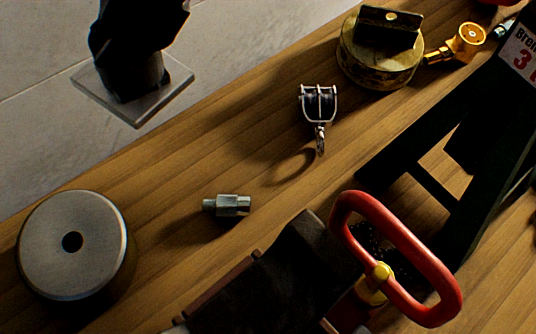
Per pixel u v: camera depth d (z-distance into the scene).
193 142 0.553
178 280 0.485
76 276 0.413
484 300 0.552
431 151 0.624
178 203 0.519
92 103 0.683
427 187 0.536
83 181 0.506
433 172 0.611
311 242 0.225
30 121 0.624
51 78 0.601
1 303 0.441
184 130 0.557
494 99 0.471
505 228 0.600
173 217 0.511
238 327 0.217
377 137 0.614
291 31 0.947
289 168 0.567
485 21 0.754
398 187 0.590
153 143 0.542
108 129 0.747
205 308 0.217
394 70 0.615
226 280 0.241
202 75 0.830
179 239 0.503
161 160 0.535
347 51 0.613
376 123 0.623
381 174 0.560
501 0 0.732
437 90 0.671
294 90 0.616
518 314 0.554
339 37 0.641
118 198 0.506
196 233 0.509
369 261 0.275
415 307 0.268
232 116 0.579
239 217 0.528
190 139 0.554
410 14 0.599
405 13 0.598
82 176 0.508
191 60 0.780
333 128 0.605
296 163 0.572
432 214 0.585
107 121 0.733
